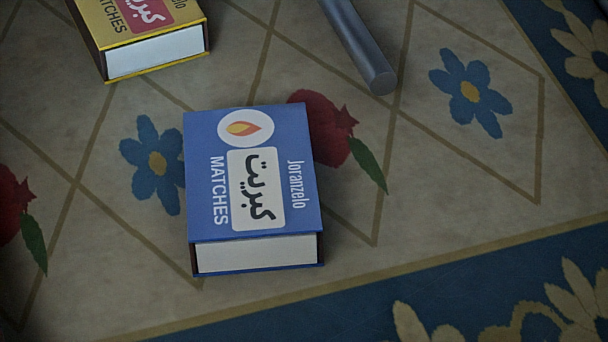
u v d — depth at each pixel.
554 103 0.422
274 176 0.380
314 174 0.380
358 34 0.427
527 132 0.412
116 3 0.441
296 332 0.359
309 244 0.369
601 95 0.424
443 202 0.392
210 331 0.360
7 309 0.367
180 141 0.414
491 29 0.449
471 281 0.370
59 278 0.375
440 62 0.438
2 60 0.446
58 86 0.435
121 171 0.405
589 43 0.443
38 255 0.381
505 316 0.360
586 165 0.401
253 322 0.361
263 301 0.367
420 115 0.419
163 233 0.386
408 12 0.457
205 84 0.433
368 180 0.399
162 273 0.375
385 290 0.368
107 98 0.430
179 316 0.364
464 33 0.448
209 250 0.367
